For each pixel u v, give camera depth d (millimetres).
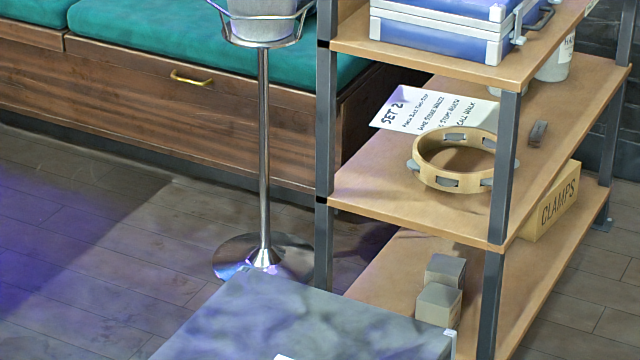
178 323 2882
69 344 2810
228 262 3072
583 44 3350
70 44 3343
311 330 2113
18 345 2804
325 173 2463
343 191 2508
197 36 3154
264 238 3048
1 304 2936
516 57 2262
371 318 2144
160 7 3299
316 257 2574
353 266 3090
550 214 3009
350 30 2355
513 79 2184
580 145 3485
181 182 3427
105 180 3431
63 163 3508
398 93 2885
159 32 3193
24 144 3599
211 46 3133
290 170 3233
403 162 2612
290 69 3049
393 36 2295
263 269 3038
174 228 3228
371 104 3232
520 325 2695
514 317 2719
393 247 2949
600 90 2915
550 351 2811
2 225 3229
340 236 3206
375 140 2692
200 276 3045
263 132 2898
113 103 3413
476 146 2665
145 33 3210
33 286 2999
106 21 3256
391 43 2307
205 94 3248
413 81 3474
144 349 2798
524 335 2860
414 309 2740
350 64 3059
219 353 2057
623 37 2992
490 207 2319
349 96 3092
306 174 3214
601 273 3078
